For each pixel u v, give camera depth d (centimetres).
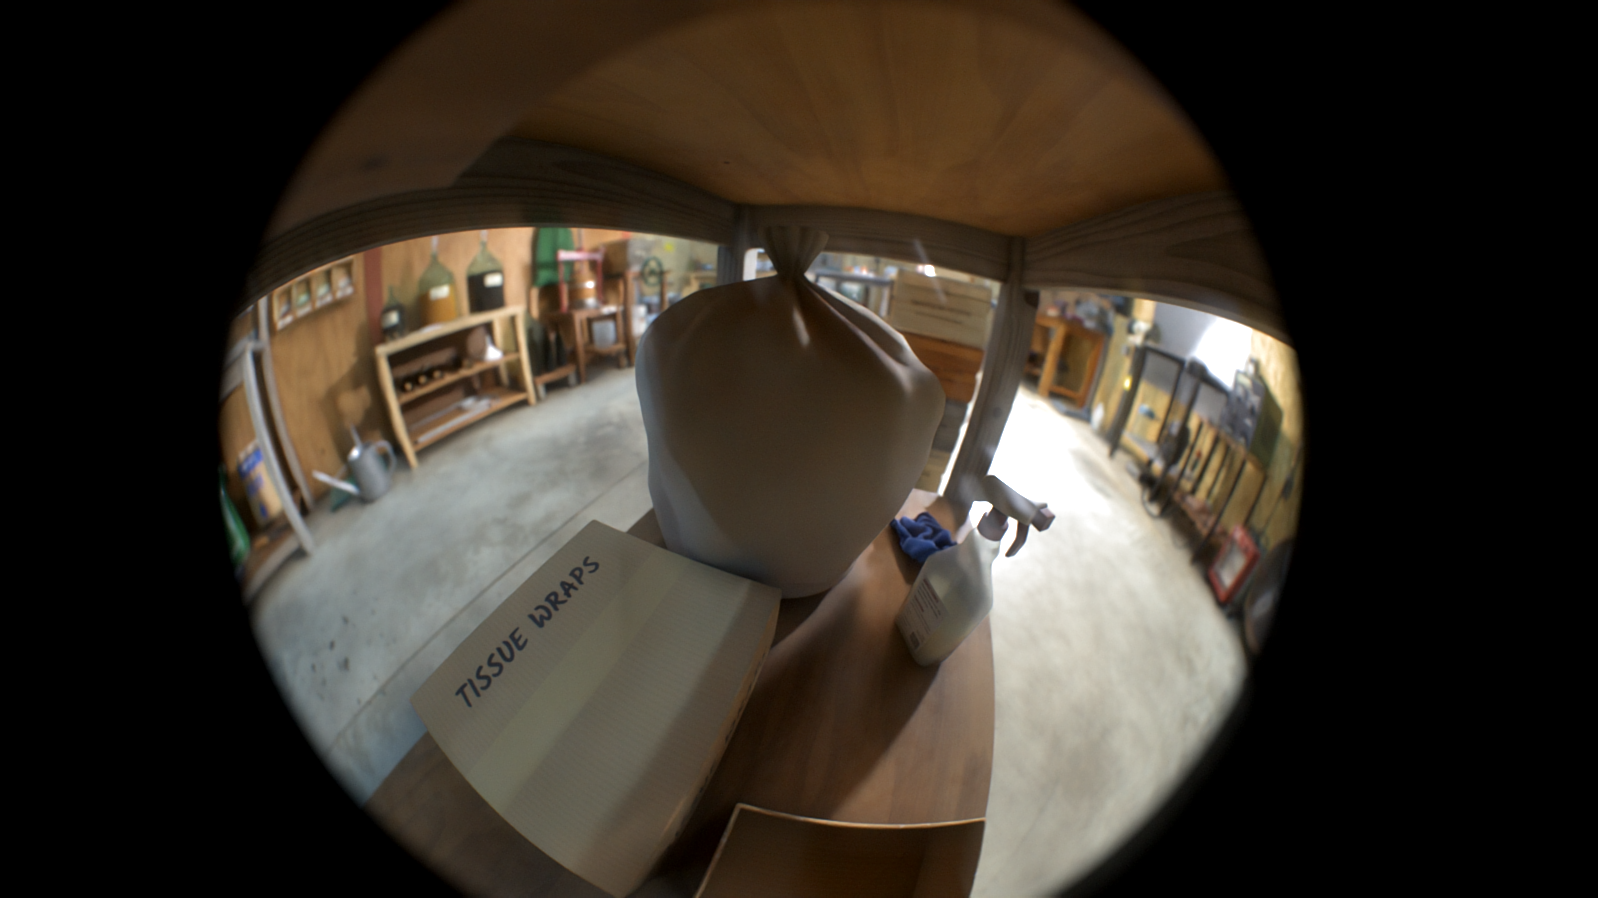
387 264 74.2
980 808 14.5
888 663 35.7
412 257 87.7
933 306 82.0
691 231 47.9
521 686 19.4
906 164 27.4
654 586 33.0
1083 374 249.6
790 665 36.1
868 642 38.9
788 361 28.1
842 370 28.8
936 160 24.0
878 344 34.9
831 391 28.0
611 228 33.9
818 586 42.6
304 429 45.1
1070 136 8.8
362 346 75.4
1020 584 69.5
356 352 72.5
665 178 37.5
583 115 16.4
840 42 8.9
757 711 30.2
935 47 6.9
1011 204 28.2
